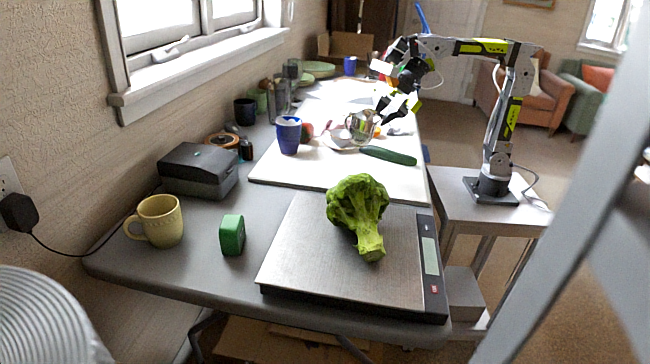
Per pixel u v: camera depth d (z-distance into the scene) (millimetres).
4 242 466
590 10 3367
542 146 3193
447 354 1265
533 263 186
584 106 3129
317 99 1561
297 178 930
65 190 591
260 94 1331
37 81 495
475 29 3743
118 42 660
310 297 574
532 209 972
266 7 1678
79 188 626
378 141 1188
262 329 1234
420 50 811
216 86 1156
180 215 681
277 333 1216
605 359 1224
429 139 3122
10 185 467
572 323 1397
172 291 597
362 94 1725
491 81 3418
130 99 684
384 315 567
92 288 688
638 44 117
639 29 116
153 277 610
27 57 466
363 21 2999
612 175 129
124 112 711
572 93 3100
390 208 785
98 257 637
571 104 3374
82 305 659
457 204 971
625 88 125
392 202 885
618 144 127
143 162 824
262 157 1024
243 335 1207
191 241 704
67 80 558
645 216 124
